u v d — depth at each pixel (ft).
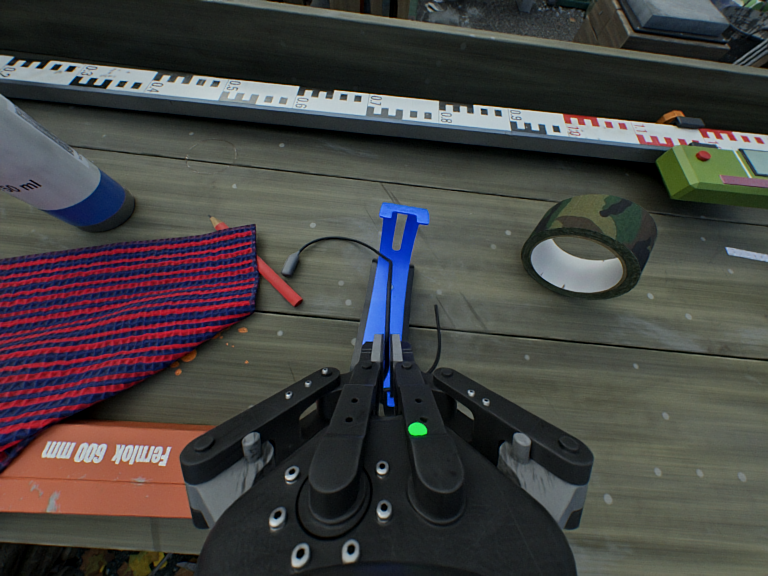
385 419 0.285
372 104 1.095
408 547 0.167
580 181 1.190
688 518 0.719
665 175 1.041
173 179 1.034
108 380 0.690
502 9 7.130
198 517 0.236
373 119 1.072
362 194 1.072
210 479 0.234
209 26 1.099
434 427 0.245
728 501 0.741
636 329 0.925
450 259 0.982
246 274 0.887
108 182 0.871
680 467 0.766
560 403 0.811
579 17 7.302
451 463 0.198
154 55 1.224
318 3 4.989
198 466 0.225
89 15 1.099
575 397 0.821
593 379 0.847
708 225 1.140
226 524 0.180
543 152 1.248
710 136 1.123
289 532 0.175
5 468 0.594
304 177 1.085
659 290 0.994
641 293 0.984
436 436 0.227
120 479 0.601
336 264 0.941
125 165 1.044
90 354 0.731
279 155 1.123
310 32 1.089
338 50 1.142
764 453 0.797
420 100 1.121
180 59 1.231
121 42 1.184
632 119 1.317
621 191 1.184
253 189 1.043
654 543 0.692
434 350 0.847
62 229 0.919
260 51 1.171
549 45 1.069
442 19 6.735
